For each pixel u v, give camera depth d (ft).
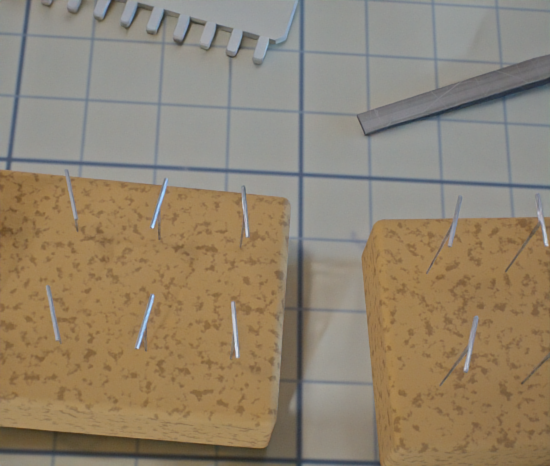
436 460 1.133
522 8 1.434
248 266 1.155
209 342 1.119
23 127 1.307
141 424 1.113
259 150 1.321
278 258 1.161
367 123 1.339
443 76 1.383
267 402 1.099
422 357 1.131
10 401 1.081
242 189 1.094
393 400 1.115
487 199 1.320
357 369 1.224
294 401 1.204
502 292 1.167
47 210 1.161
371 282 1.207
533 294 1.169
